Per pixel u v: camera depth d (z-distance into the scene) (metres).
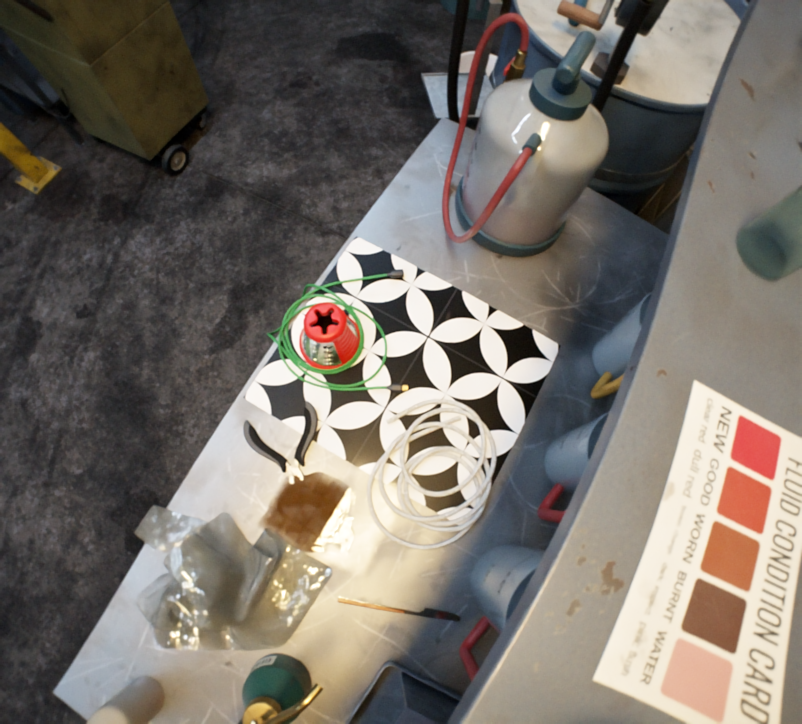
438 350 0.706
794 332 0.275
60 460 1.507
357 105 2.013
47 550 1.409
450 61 0.811
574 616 0.222
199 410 1.577
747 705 0.205
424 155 0.821
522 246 0.728
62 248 1.772
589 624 0.220
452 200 0.790
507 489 0.648
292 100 2.023
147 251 1.764
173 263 1.748
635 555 0.231
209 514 0.630
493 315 0.725
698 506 0.237
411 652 0.579
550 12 0.823
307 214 1.818
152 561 0.606
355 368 0.695
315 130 1.959
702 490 0.240
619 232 0.783
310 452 0.660
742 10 0.831
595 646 0.217
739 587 0.223
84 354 1.630
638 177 0.952
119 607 0.583
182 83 1.621
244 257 1.756
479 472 0.647
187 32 2.215
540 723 0.204
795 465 0.244
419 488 0.636
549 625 0.221
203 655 0.569
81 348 1.637
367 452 0.660
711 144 0.326
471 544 0.625
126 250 1.766
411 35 2.202
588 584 0.227
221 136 1.951
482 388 0.690
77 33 1.156
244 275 1.733
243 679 0.561
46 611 1.347
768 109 0.342
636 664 0.211
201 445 1.542
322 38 2.183
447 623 0.591
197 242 1.776
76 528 1.437
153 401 1.583
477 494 0.631
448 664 0.574
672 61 0.790
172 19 1.396
